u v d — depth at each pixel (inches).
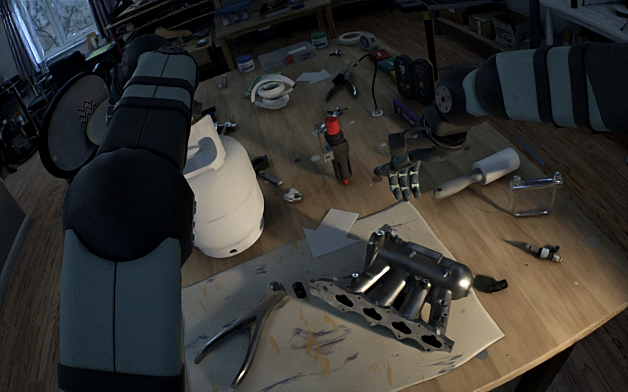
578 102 9.02
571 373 45.65
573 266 23.97
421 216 31.59
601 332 48.40
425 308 25.17
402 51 144.52
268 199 37.96
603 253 23.79
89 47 182.46
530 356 20.31
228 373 24.60
